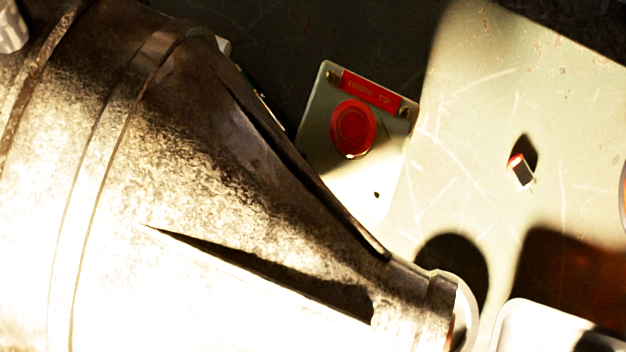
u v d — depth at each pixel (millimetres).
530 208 754
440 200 762
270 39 792
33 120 462
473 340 718
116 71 485
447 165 765
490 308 746
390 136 695
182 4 803
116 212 458
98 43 492
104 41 495
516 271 748
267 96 785
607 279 741
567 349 733
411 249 758
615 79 763
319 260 506
